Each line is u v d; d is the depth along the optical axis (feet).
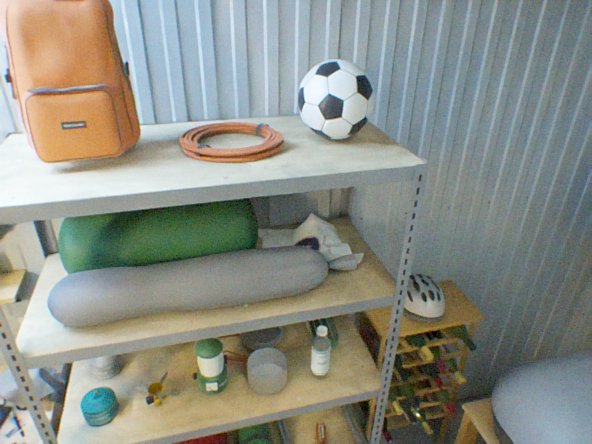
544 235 6.997
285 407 4.878
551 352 8.701
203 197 3.352
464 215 6.342
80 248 4.175
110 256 4.238
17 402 4.775
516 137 5.878
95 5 3.234
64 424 4.652
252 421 4.798
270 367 5.356
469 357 8.051
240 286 4.029
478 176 6.056
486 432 6.076
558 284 7.715
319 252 4.410
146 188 3.263
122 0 3.976
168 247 4.383
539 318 8.030
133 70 4.284
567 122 6.003
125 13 4.026
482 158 5.925
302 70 4.702
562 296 7.887
